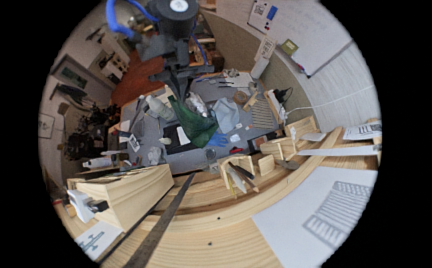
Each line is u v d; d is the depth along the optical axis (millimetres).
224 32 774
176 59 115
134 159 515
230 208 121
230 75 617
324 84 174
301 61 237
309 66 208
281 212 66
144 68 1953
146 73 1893
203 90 623
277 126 580
